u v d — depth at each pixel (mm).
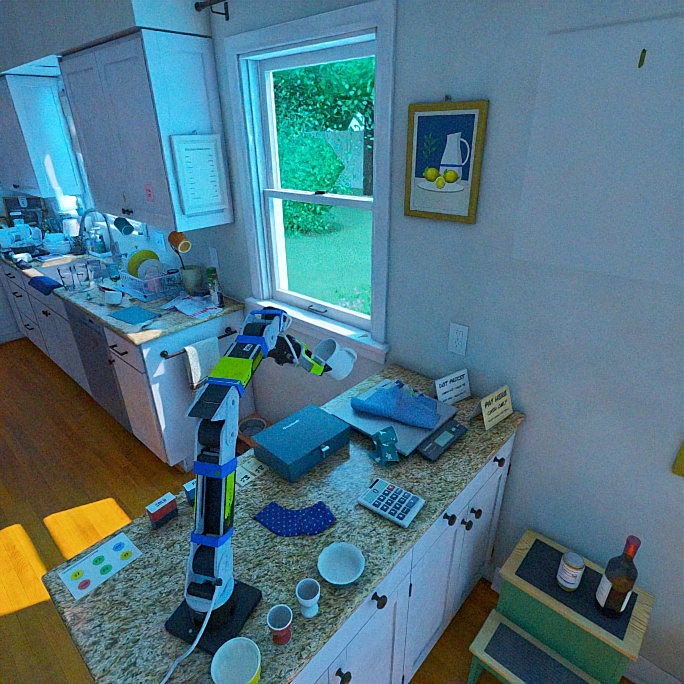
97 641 869
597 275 1233
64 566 1021
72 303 2597
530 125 1220
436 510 1152
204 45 1944
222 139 2133
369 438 1398
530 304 1391
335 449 1358
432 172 1453
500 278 1429
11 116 3206
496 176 1329
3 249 3818
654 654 1513
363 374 2038
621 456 1360
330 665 989
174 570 1006
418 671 1623
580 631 1352
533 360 1448
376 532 1092
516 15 1154
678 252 1093
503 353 1514
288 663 827
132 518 2290
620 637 1274
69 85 2369
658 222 1099
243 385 871
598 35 1055
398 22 1371
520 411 1546
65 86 2403
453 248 1507
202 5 1813
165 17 1799
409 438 1357
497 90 1246
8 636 1761
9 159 3583
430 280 1614
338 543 1031
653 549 1391
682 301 1121
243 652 835
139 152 2111
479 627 1761
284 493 1214
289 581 977
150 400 2304
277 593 952
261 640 865
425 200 1506
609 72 1065
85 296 2675
